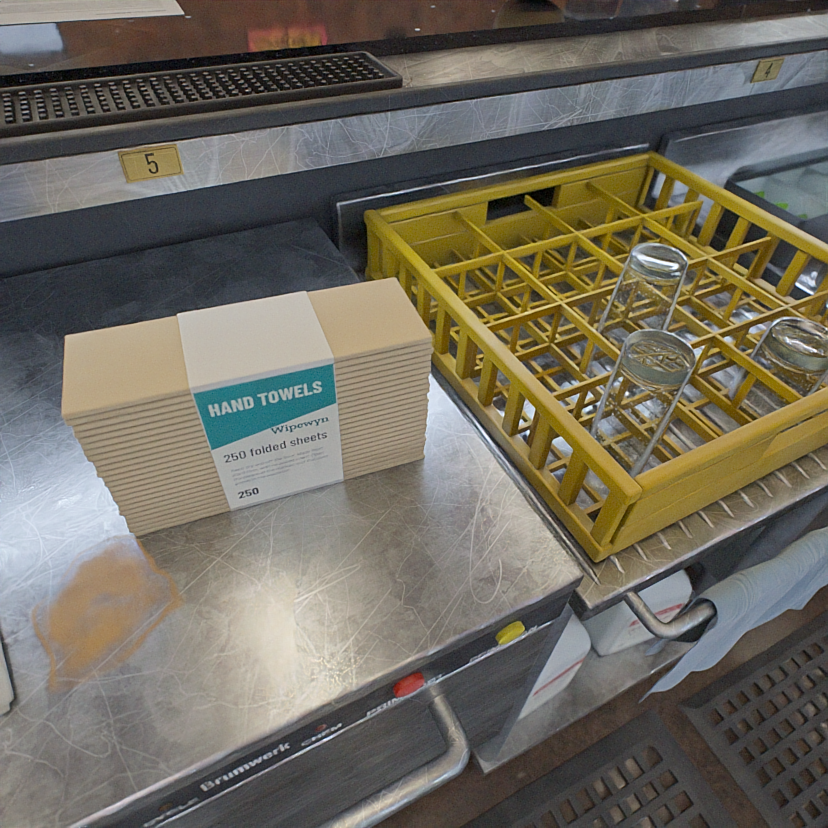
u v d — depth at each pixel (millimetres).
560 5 693
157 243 727
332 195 791
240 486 437
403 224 774
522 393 543
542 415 524
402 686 398
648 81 568
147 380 362
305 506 461
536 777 1070
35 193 396
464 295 787
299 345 389
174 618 395
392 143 490
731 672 1212
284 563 426
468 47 606
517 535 450
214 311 411
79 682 364
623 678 1116
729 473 535
